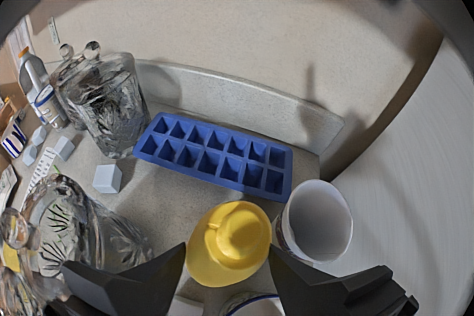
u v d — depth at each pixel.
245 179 0.280
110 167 0.225
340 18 0.145
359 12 0.124
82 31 0.236
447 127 0.060
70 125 0.292
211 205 0.250
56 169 0.224
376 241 0.139
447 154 0.060
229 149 0.289
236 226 0.071
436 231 0.057
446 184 0.058
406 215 0.106
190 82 0.289
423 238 0.071
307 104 0.256
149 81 0.310
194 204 0.248
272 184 0.281
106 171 0.221
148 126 0.276
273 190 0.275
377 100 0.207
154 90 0.327
